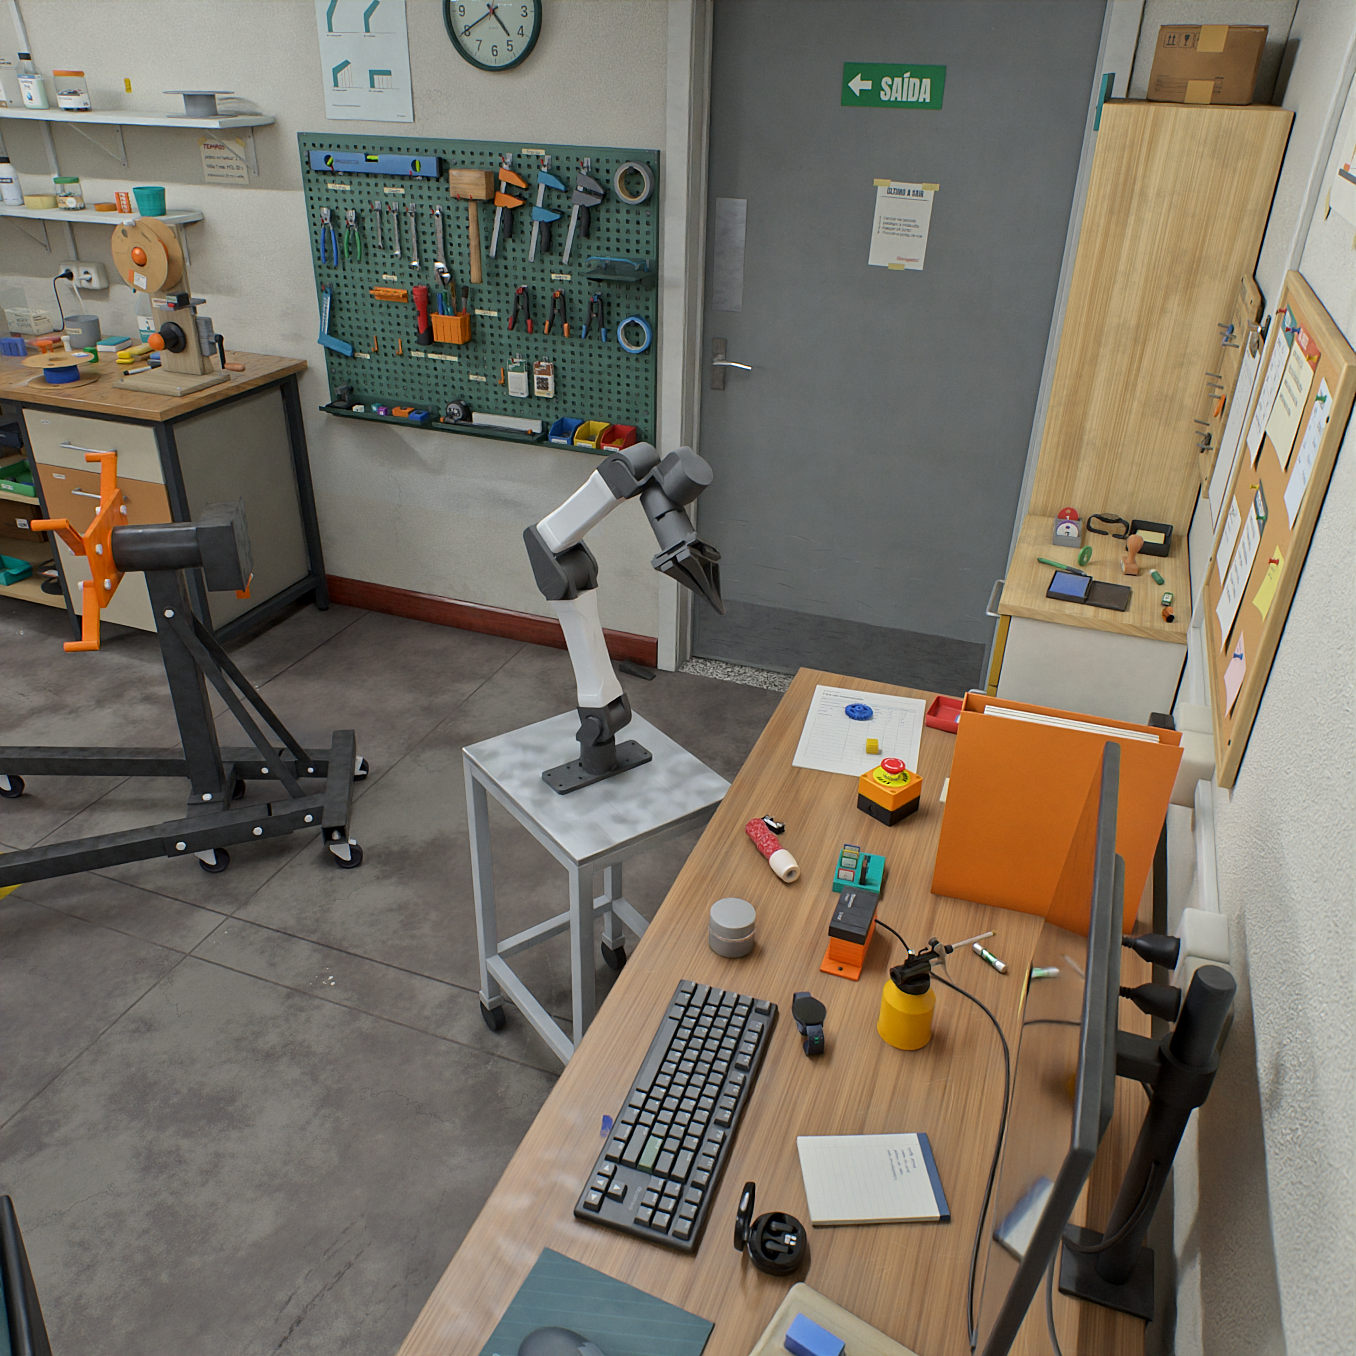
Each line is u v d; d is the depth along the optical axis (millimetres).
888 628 3546
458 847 2922
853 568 3497
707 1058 1356
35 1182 2040
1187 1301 1083
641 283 3088
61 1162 2078
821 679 2226
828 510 3440
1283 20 2437
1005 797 1552
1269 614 1284
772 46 2916
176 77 3443
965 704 1562
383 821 3014
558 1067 2301
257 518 3734
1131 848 1530
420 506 3850
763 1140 1282
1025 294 2970
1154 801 1488
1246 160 2100
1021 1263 807
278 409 3729
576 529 1773
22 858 2614
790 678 3743
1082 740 1478
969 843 1604
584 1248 1162
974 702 1556
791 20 2873
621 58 2959
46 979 2483
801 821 1812
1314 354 1346
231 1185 2047
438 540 3888
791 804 1853
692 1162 1237
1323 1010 856
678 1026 1405
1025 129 2798
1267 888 1113
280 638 3921
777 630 3692
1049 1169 798
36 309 4063
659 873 2845
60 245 3893
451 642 3924
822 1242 1173
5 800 3060
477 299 3398
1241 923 1196
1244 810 1299
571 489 3606
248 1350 1786
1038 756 1508
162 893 2743
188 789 3124
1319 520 1212
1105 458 2434
